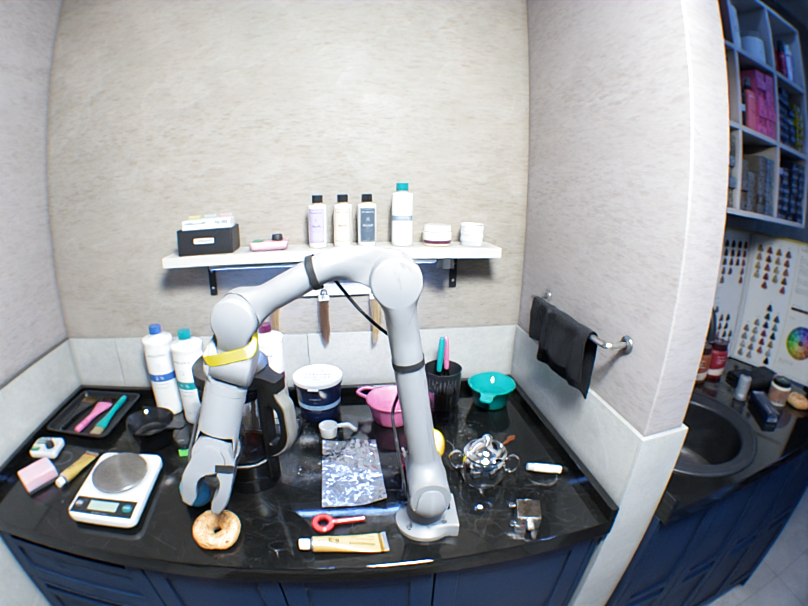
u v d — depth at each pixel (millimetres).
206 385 534
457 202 1049
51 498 574
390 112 956
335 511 699
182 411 992
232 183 946
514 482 780
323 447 890
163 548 547
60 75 746
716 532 774
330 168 975
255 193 963
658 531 681
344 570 570
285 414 677
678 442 623
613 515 639
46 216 848
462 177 1031
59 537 488
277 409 679
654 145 554
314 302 1069
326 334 1055
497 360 1191
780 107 843
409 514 658
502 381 1129
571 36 732
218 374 532
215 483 739
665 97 504
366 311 1097
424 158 1003
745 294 1240
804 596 834
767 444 767
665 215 552
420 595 648
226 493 528
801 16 931
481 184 1044
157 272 975
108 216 905
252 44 846
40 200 810
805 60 1052
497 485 774
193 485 515
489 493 751
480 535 643
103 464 679
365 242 961
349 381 1139
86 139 828
